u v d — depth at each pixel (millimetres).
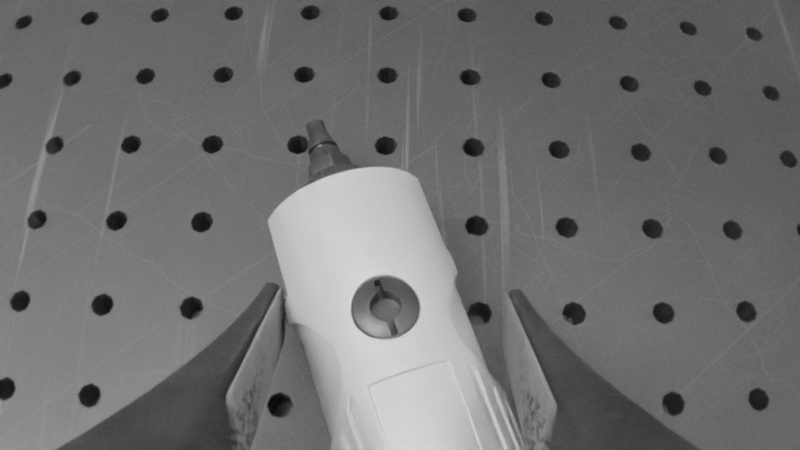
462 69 220
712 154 215
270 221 163
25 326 182
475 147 214
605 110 215
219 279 190
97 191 200
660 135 212
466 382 138
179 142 207
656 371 182
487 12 229
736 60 226
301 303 151
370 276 146
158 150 205
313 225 153
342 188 155
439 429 132
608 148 210
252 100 213
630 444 96
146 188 200
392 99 214
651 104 217
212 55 220
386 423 134
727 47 228
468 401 136
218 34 223
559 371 120
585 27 228
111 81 215
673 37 228
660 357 184
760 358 184
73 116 210
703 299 191
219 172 203
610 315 188
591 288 191
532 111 214
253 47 221
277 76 217
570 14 230
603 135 211
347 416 138
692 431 176
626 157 208
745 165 209
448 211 200
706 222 200
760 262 196
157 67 218
